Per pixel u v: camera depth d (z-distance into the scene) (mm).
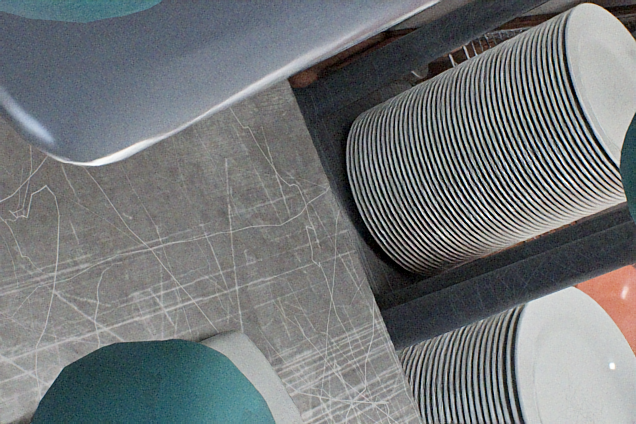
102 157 253
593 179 1534
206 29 221
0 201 327
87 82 237
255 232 395
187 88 232
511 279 1206
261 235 397
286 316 393
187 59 227
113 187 358
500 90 1564
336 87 1607
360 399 405
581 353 1392
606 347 1423
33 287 326
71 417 127
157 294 356
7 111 250
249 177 402
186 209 376
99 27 230
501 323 1320
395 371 423
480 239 1646
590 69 1568
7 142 335
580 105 1493
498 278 1216
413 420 422
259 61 224
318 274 411
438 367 1335
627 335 1657
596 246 1157
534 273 1192
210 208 384
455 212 1621
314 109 1633
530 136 1535
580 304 1404
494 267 1523
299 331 395
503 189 1579
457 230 1639
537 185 1558
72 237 341
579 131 1502
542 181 1552
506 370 1272
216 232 382
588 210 1596
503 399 1264
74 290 335
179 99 234
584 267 1165
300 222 413
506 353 1282
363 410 405
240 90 233
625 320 1667
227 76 228
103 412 126
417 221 1647
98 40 231
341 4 211
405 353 1395
